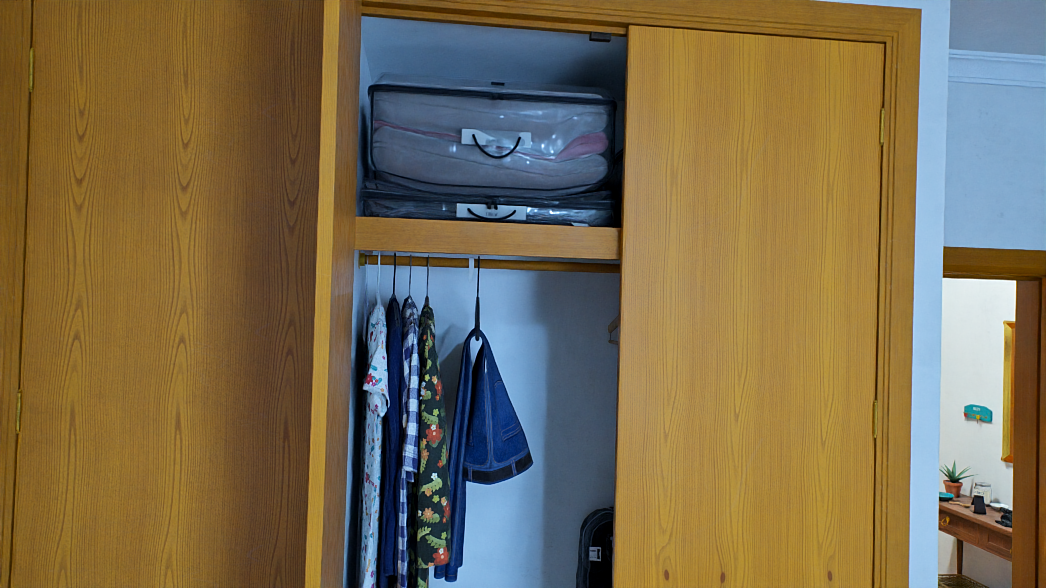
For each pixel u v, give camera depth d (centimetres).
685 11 163.4
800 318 167.6
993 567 436.1
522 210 165.5
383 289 214.0
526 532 218.8
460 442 180.5
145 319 149.2
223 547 150.7
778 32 167.0
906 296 169.6
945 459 476.1
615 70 195.2
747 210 166.2
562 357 220.7
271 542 152.0
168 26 150.3
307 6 154.0
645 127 163.3
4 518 145.0
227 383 151.1
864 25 168.9
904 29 170.2
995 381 437.7
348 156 124.7
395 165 164.2
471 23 161.8
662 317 163.4
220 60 151.6
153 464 149.1
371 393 162.1
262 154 152.5
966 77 238.8
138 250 149.1
